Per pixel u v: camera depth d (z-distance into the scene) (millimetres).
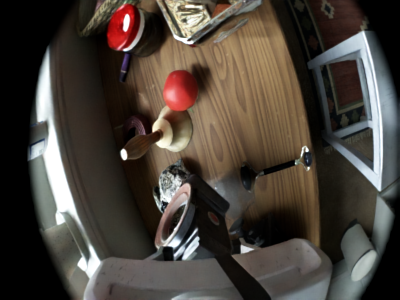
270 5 261
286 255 124
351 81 821
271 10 263
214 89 324
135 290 96
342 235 1038
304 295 74
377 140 323
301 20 834
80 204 256
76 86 317
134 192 429
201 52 314
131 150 217
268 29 274
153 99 358
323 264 87
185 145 356
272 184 335
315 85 908
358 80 800
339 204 1013
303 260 110
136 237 429
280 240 329
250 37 286
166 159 381
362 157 466
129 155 215
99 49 369
